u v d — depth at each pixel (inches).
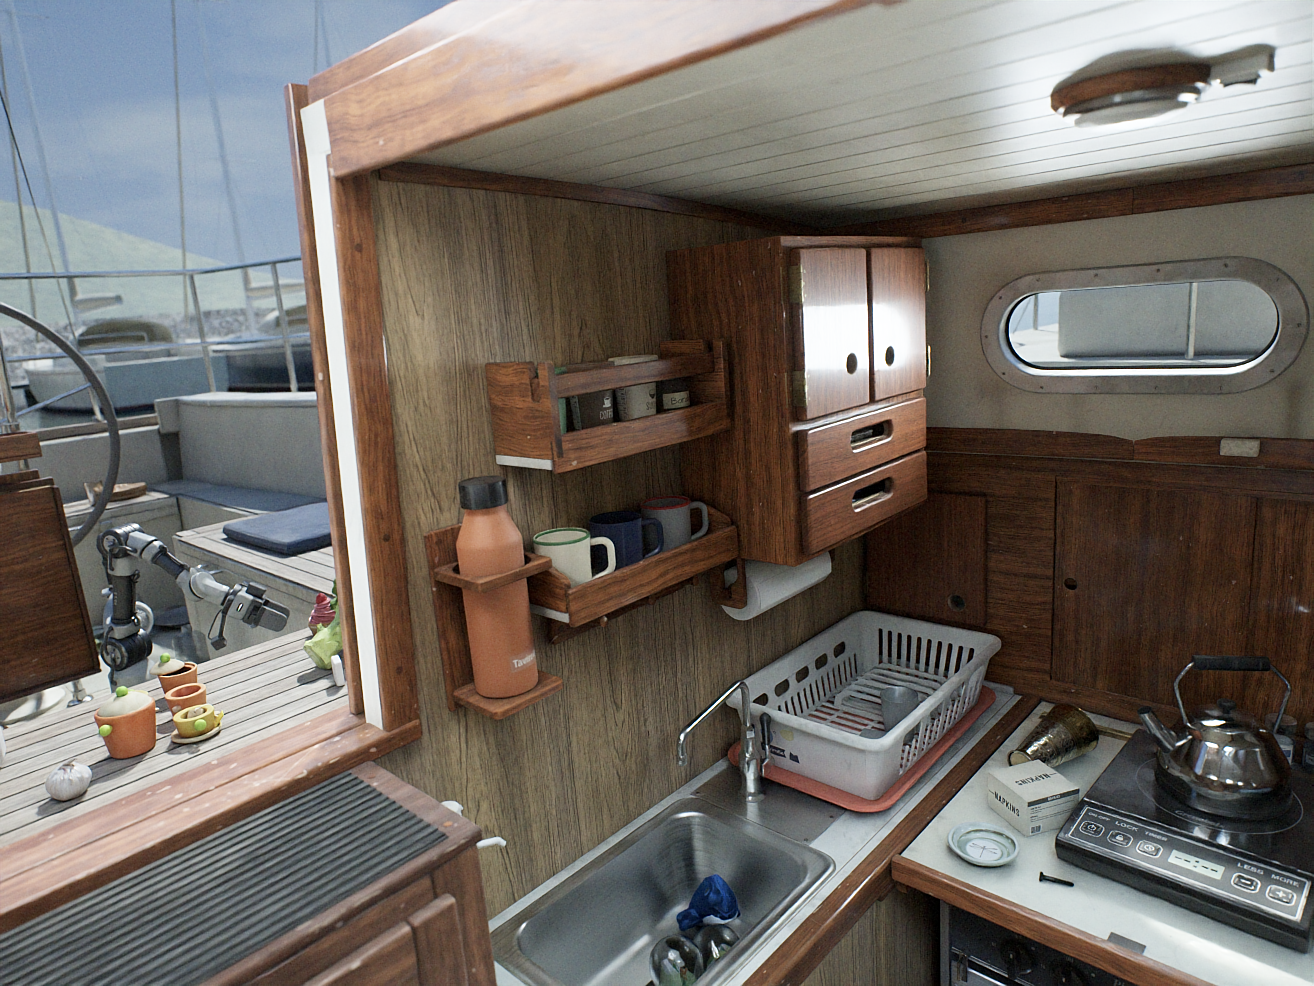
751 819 53.26
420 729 41.22
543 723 47.89
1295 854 42.93
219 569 89.50
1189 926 41.88
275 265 133.53
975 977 51.14
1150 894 44.22
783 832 51.72
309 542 87.67
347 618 41.18
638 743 53.99
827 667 67.96
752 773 54.81
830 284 48.72
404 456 39.91
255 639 89.15
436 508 41.46
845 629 70.32
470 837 32.81
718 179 46.46
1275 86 32.30
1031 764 52.63
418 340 39.89
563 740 49.15
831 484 51.57
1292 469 50.79
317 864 31.39
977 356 60.32
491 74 27.64
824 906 44.84
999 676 67.21
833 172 45.80
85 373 102.38
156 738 48.69
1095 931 42.05
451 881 32.51
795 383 47.87
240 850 32.83
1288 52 28.37
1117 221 51.85
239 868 31.72
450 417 41.56
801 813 53.47
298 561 84.17
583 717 50.17
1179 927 41.87
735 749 60.24
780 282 46.45
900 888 48.71
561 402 42.87
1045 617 63.70
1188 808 47.22
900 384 56.05
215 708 52.04
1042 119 36.07
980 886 45.80
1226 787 45.73
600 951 49.77
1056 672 64.24
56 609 90.74
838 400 50.52
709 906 49.88
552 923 47.07
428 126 30.49
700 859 54.59
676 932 52.55
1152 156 43.39
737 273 48.27
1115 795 48.92
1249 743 45.94
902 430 56.86
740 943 43.01
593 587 42.94
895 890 50.91
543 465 41.11
